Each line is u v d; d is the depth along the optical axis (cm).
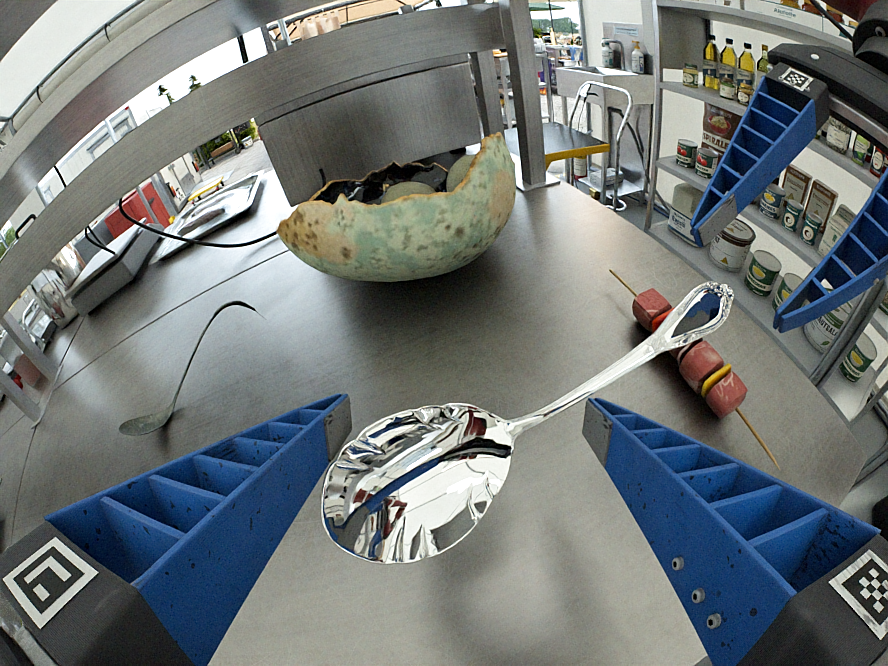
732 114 104.0
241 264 54.2
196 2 16.7
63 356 53.5
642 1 90.7
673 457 8.8
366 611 18.5
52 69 61.2
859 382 76.8
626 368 14.3
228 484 7.8
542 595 17.8
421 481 14.6
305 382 33.3
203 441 30.1
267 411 31.6
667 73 141.5
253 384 34.3
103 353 47.7
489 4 36.0
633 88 146.6
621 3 133.3
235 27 30.3
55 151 24.7
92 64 14.5
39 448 33.0
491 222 30.9
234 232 66.0
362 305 39.6
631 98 121.0
